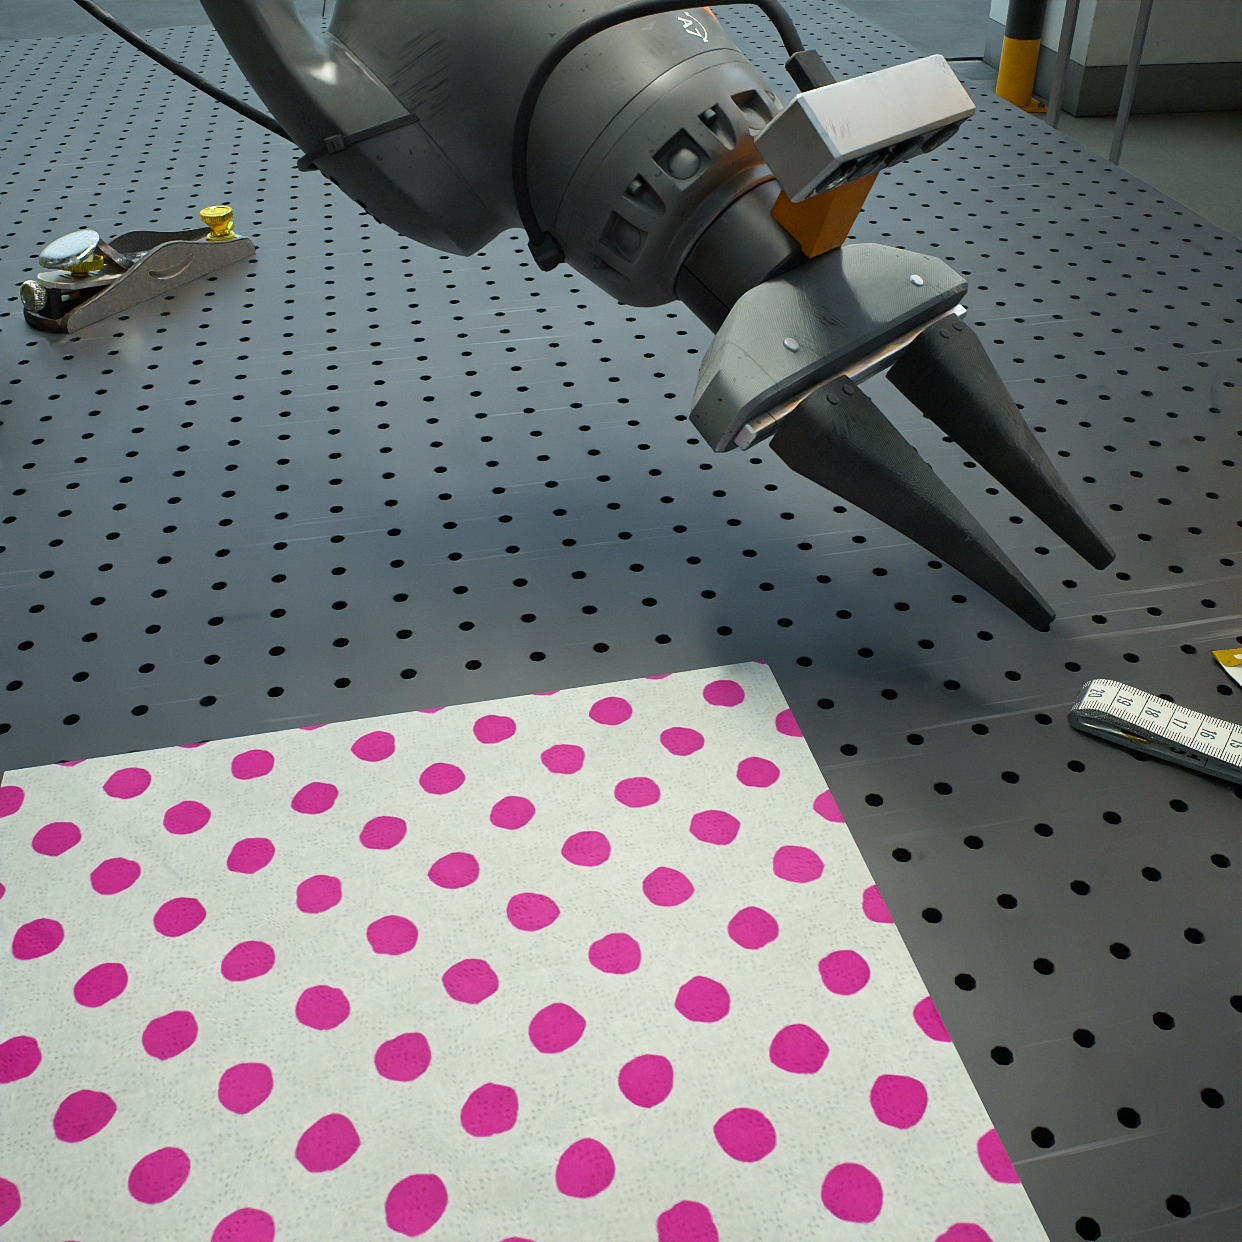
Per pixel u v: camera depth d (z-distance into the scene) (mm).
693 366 680
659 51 434
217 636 492
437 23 437
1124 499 567
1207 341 703
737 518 557
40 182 959
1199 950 365
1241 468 589
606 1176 311
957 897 383
